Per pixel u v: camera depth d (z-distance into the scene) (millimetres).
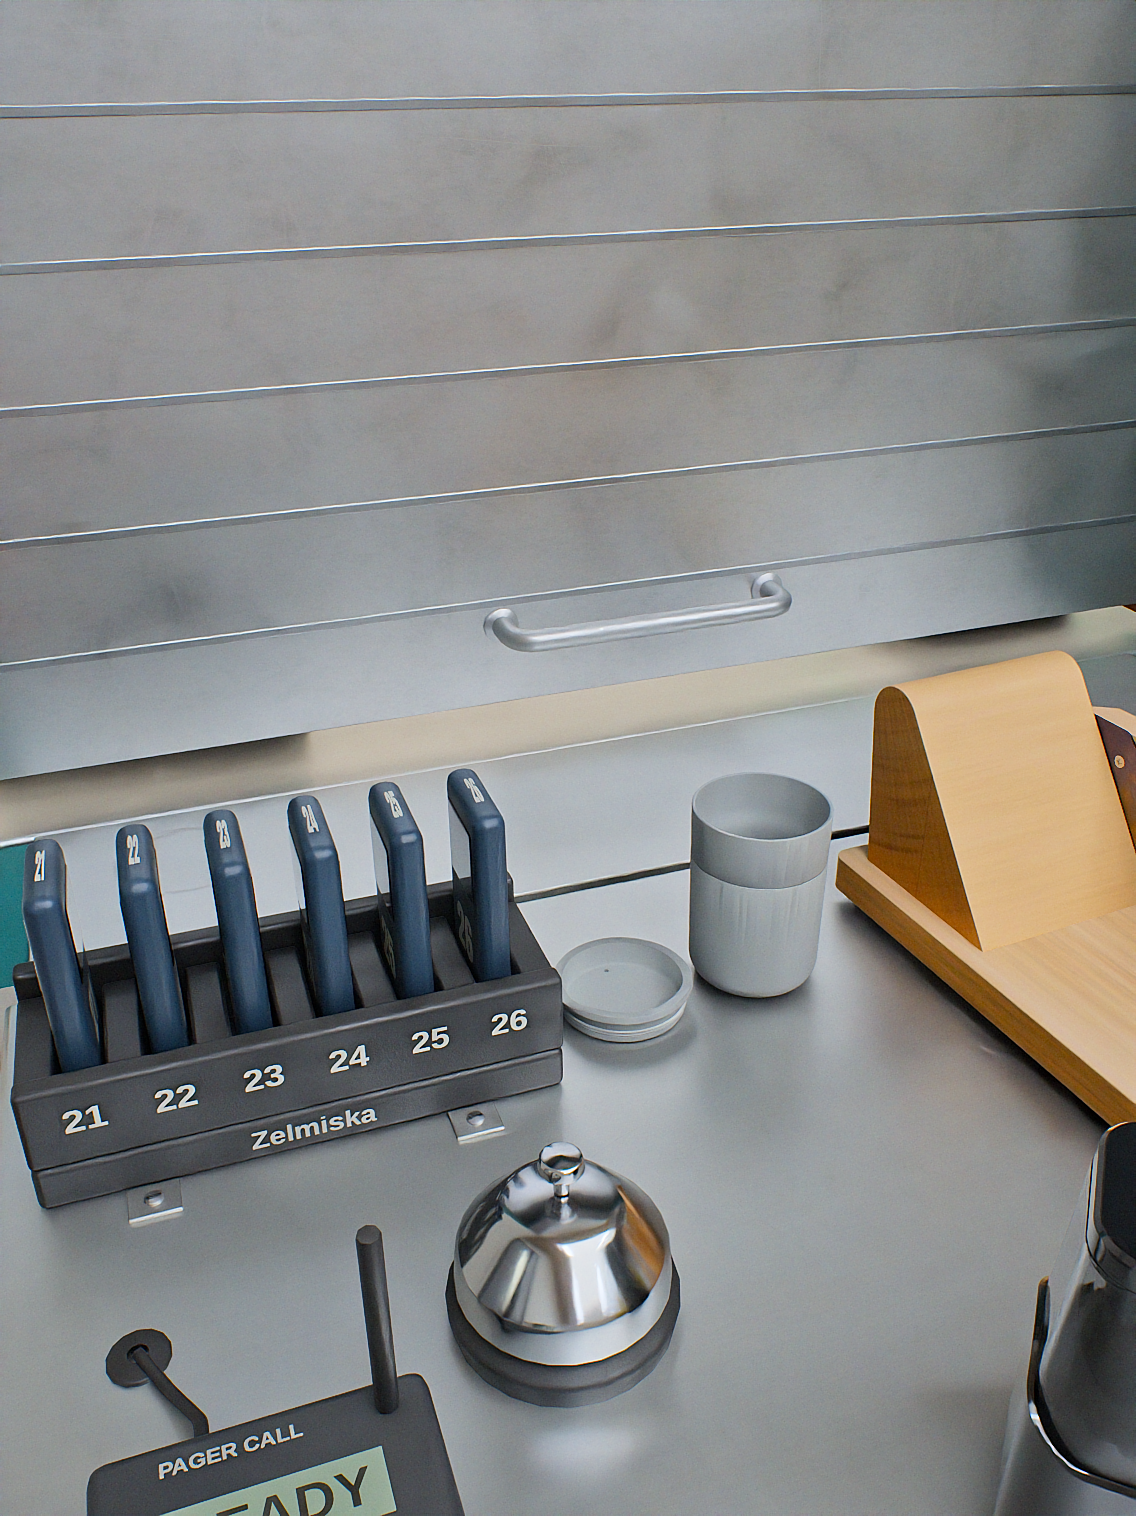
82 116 668
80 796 848
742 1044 623
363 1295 393
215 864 516
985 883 647
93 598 777
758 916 621
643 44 741
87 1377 467
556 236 771
